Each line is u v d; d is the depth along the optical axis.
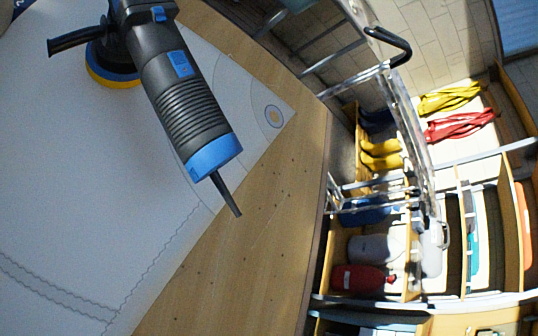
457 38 1.246
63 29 0.151
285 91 0.421
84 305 0.138
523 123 0.921
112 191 0.190
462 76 1.551
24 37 0.107
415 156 1.010
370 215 1.471
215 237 0.262
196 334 0.210
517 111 0.988
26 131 0.125
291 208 0.362
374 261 1.489
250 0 1.467
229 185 0.292
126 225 0.193
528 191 0.812
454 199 1.362
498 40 0.975
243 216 0.297
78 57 0.171
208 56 0.309
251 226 0.302
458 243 1.197
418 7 1.191
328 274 1.466
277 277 0.312
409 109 0.929
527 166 0.860
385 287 1.507
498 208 1.013
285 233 0.342
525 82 0.920
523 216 0.610
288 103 0.418
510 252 0.692
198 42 0.300
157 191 0.225
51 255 0.128
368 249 1.532
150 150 0.228
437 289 1.168
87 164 0.175
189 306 0.216
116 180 0.195
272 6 1.593
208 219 0.261
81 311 0.133
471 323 0.806
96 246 0.166
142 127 0.225
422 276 1.149
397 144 1.862
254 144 0.337
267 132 0.361
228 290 0.255
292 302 0.320
